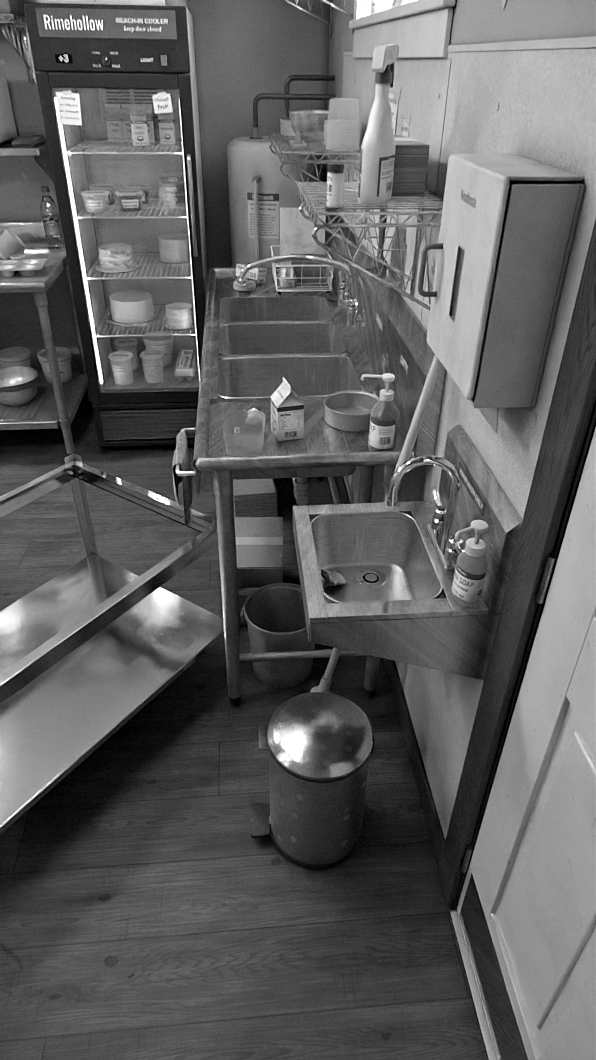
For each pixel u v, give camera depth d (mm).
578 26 906
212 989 1493
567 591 1004
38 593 2267
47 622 2152
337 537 1532
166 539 2887
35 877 1692
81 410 3929
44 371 3610
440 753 1700
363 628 1244
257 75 3155
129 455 3492
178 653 2047
